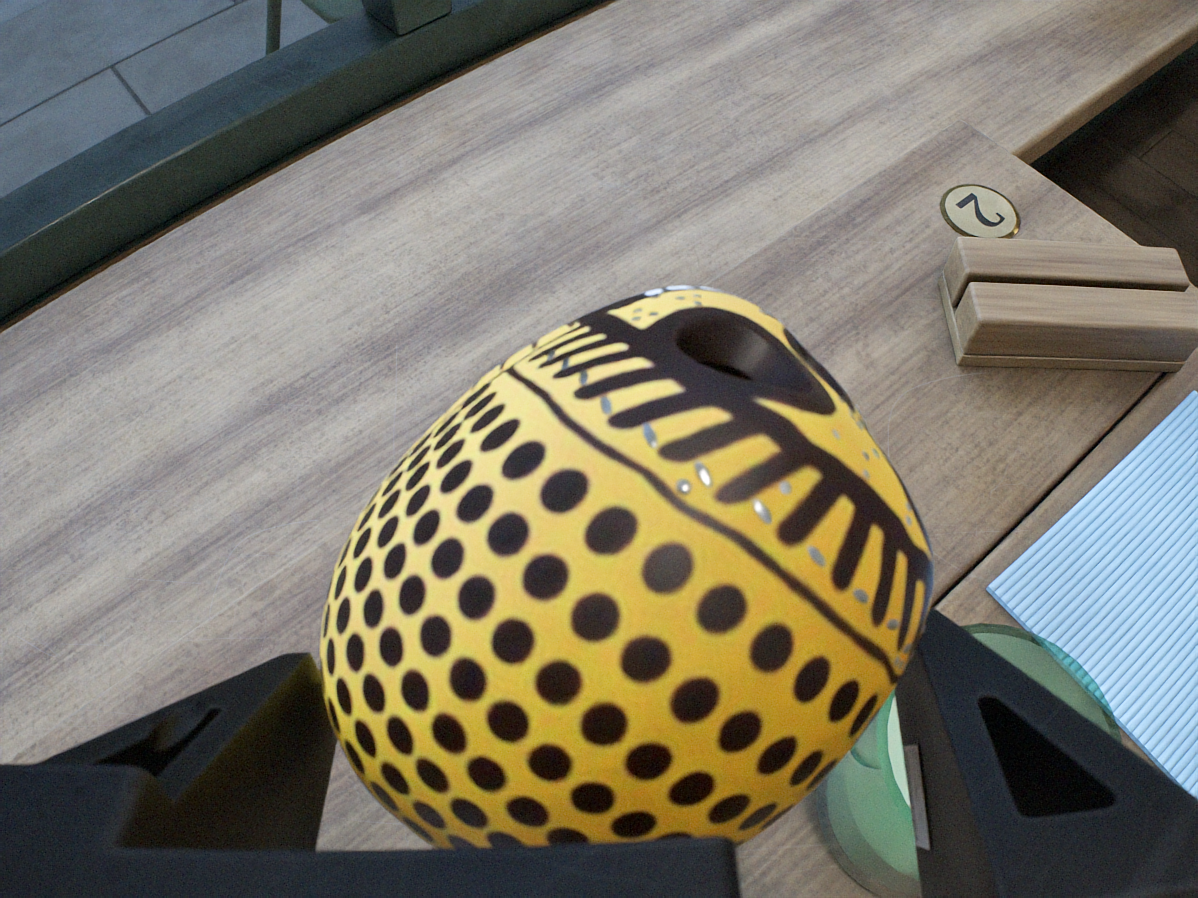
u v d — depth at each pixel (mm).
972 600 347
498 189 646
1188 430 381
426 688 102
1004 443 383
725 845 74
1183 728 314
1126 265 392
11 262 576
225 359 575
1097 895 88
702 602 94
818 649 98
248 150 647
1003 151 477
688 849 73
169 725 111
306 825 122
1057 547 354
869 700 106
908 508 110
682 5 761
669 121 681
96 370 573
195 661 340
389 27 671
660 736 95
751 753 98
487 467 105
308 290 602
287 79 646
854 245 442
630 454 98
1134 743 315
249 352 577
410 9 654
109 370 573
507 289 598
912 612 109
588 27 746
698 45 731
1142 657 329
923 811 119
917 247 441
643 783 97
